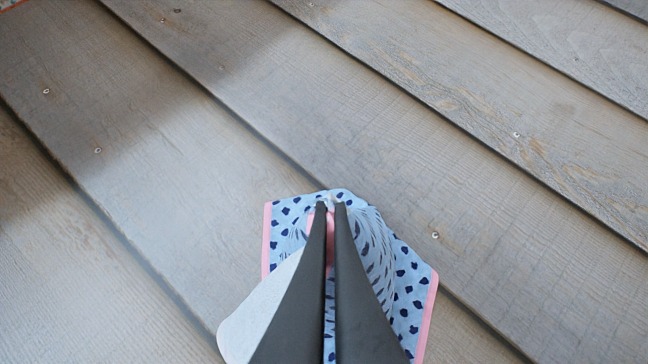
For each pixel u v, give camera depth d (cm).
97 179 38.9
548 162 41.1
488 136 42.5
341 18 51.2
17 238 35.8
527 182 39.8
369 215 29.7
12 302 33.1
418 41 49.4
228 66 46.6
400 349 7.5
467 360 31.7
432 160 40.9
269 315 17.2
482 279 34.9
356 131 42.5
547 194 39.2
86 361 31.1
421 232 37.0
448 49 48.8
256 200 38.2
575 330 33.0
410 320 32.9
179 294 33.7
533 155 41.4
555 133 42.9
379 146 41.6
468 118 43.6
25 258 35.0
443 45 49.1
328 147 41.4
